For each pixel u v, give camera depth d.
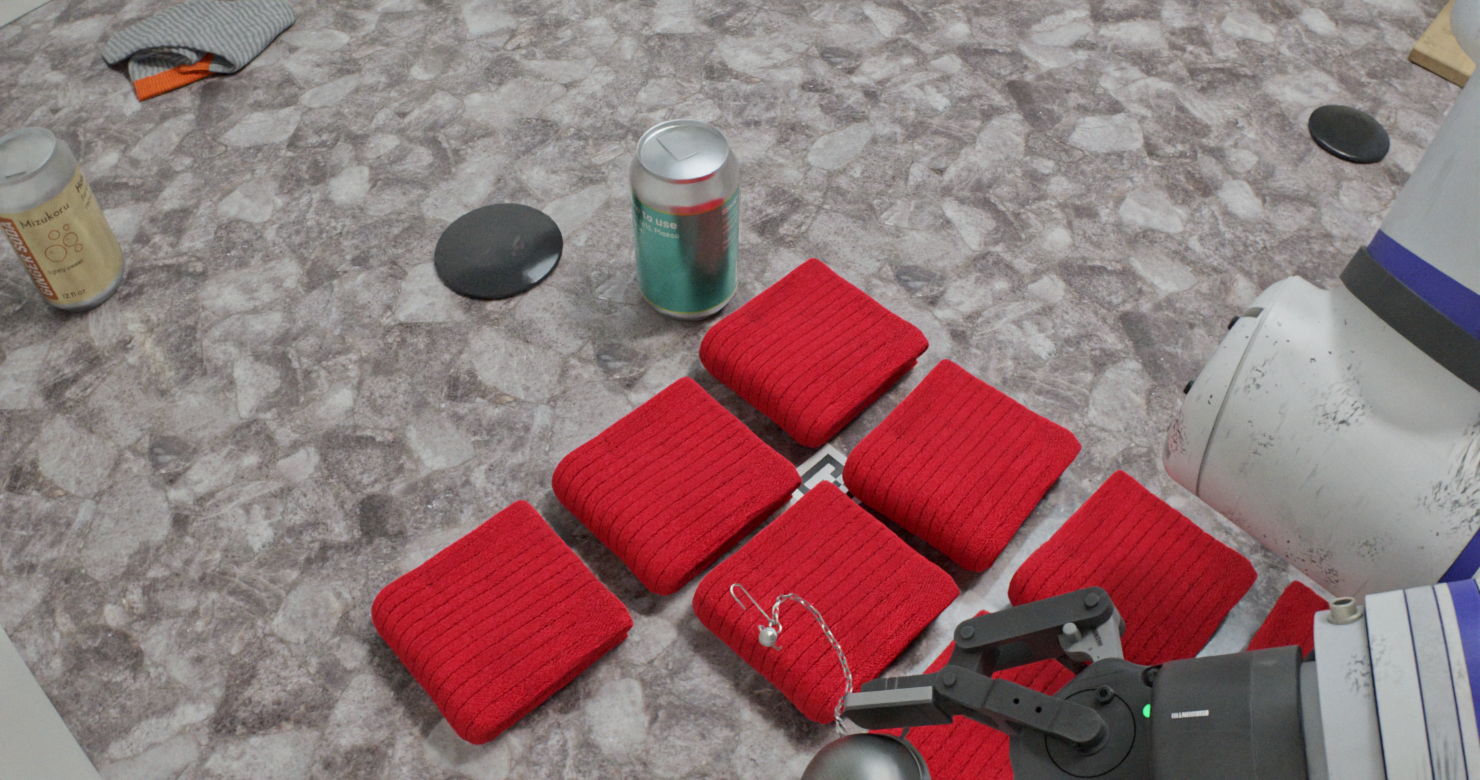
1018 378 0.722
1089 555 0.606
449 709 0.557
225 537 0.652
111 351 0.740
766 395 0.679
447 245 0.788
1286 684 0.334
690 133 0.685
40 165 0.675
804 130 0.870
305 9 0.982
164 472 0.680
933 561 0.643
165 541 0.650
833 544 0.614
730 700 0.593
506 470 0.682
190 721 0.582
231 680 0.597
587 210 0.817
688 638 0.615
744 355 0.690
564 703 0.592
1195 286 0.771
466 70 0.920
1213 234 0.802
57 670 0.597
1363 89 0.912
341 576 0.637
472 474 0.680
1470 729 0.286
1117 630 0.413
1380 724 0.303
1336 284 0.773
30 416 0.707
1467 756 0.285
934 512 0.622
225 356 0.737
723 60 0.924
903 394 0.715
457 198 0.826
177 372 0.729
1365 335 0.413
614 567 0.642
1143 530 0.617
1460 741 0.287
